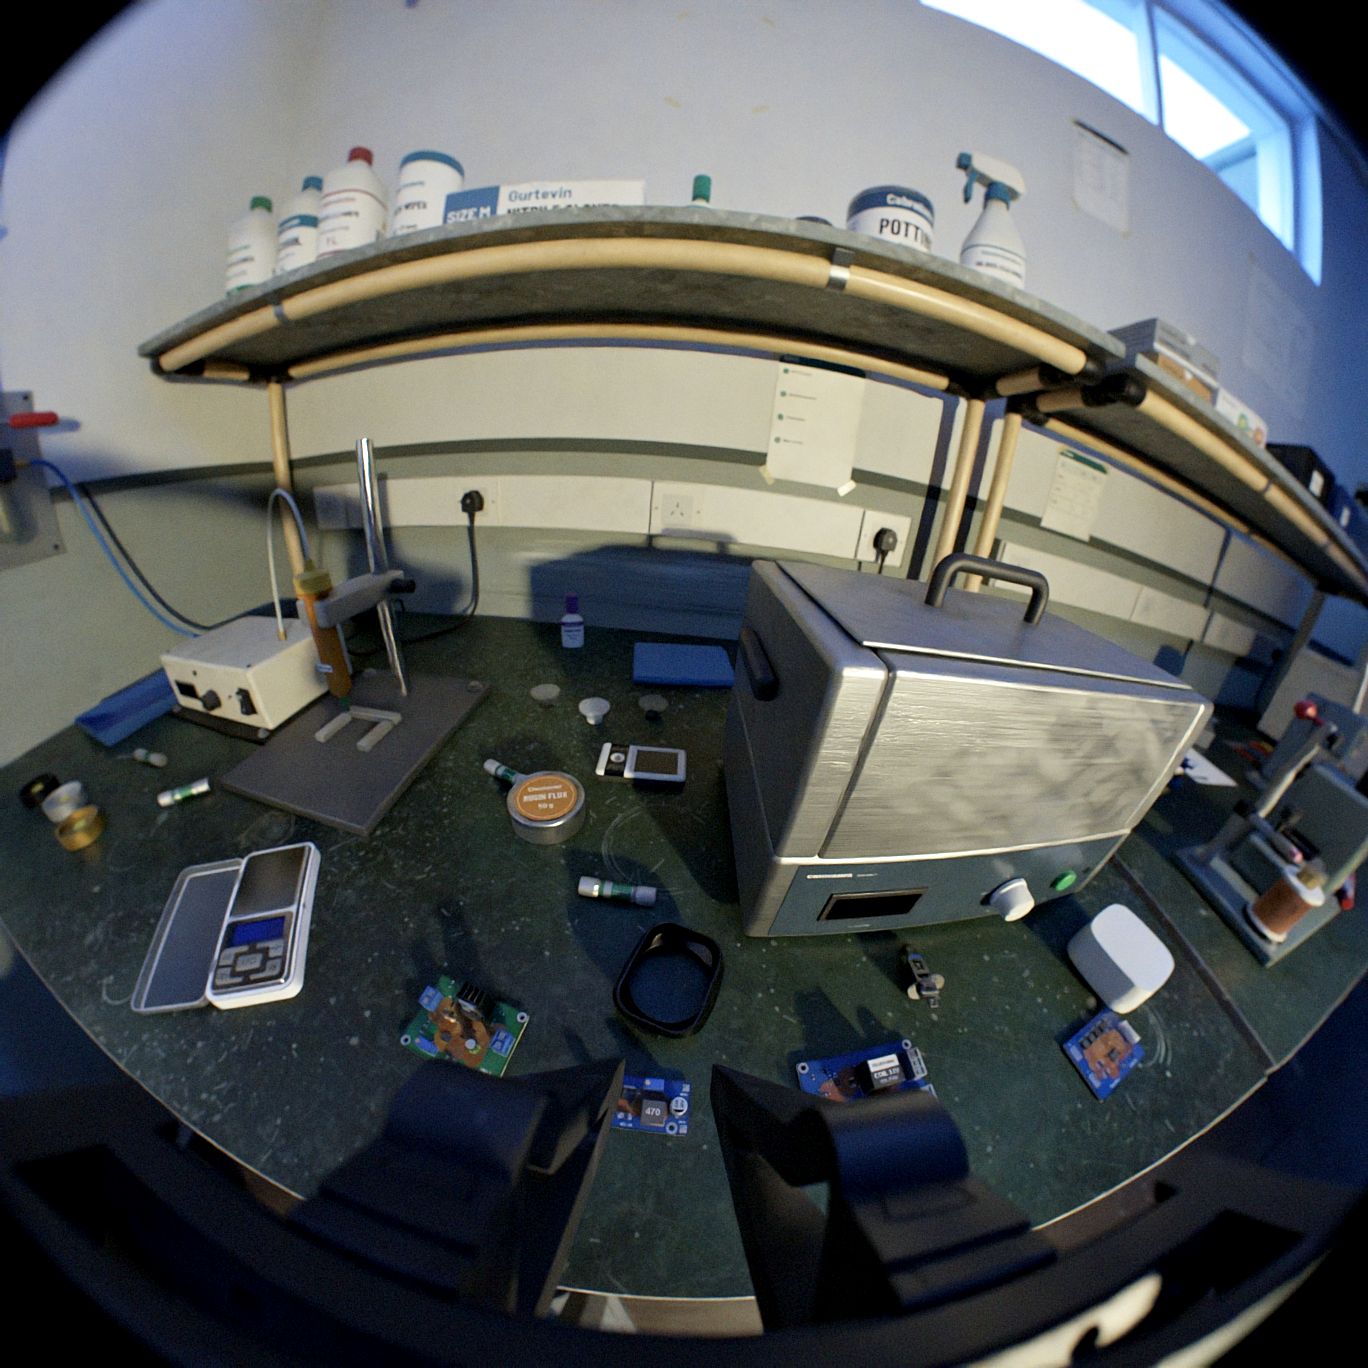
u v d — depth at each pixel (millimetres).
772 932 217
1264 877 181
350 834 255
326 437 582
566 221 241
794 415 568
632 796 343
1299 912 121
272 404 484
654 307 427
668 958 216
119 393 244
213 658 311
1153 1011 143
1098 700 142
